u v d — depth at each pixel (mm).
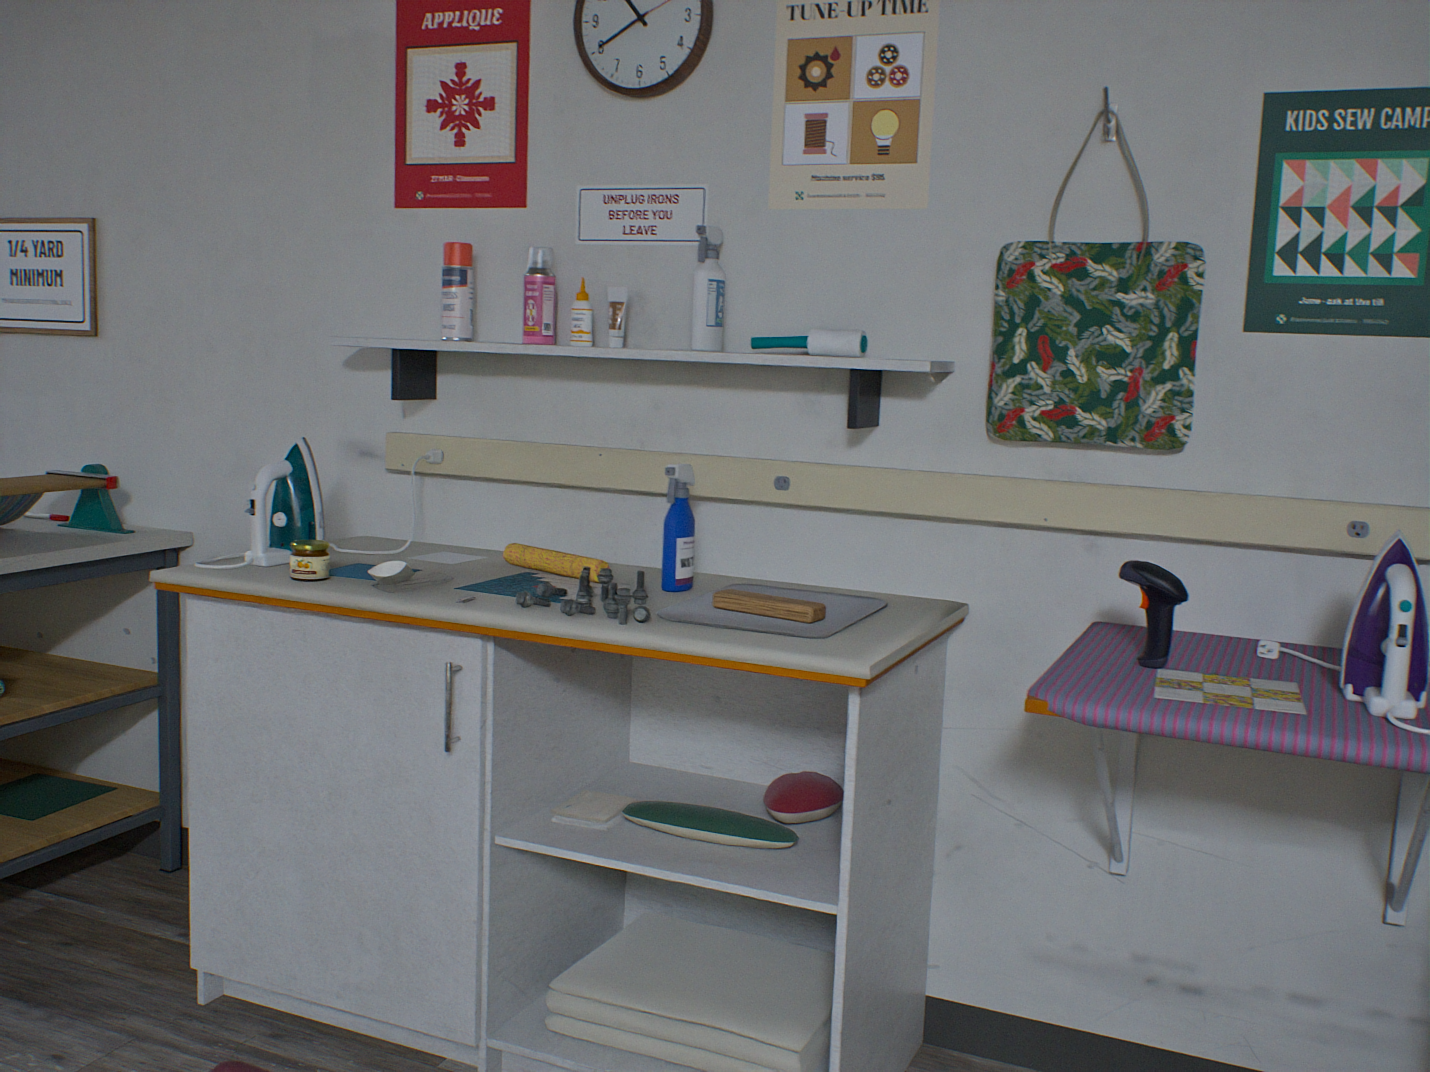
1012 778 2656
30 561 2997
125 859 3575
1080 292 2460
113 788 3535
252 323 3281
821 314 2712
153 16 3304
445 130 3010
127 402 3467
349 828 2594
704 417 2836
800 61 2673
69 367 3534
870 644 2223
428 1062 2636
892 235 2638
